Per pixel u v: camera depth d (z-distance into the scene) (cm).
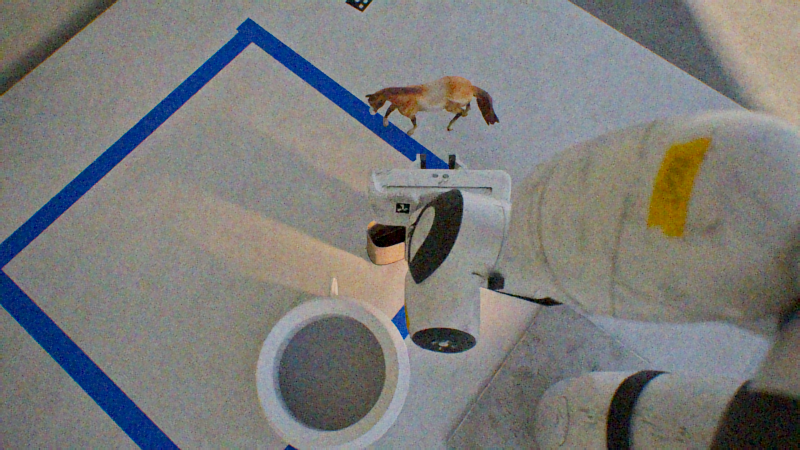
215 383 82.6
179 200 92.5
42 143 95.9
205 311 86.2
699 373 83.6
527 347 83.6
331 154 95.5
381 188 72.2
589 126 97.7
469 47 103.1
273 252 89.5
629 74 101.4
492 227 52.3
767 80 190.4
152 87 99.8
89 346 84.4
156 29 104.0
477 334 56.3
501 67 101.7
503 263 52.8
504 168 94.8
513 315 86.3
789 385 18.9
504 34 104.2
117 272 88.3
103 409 81.3
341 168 94.6
